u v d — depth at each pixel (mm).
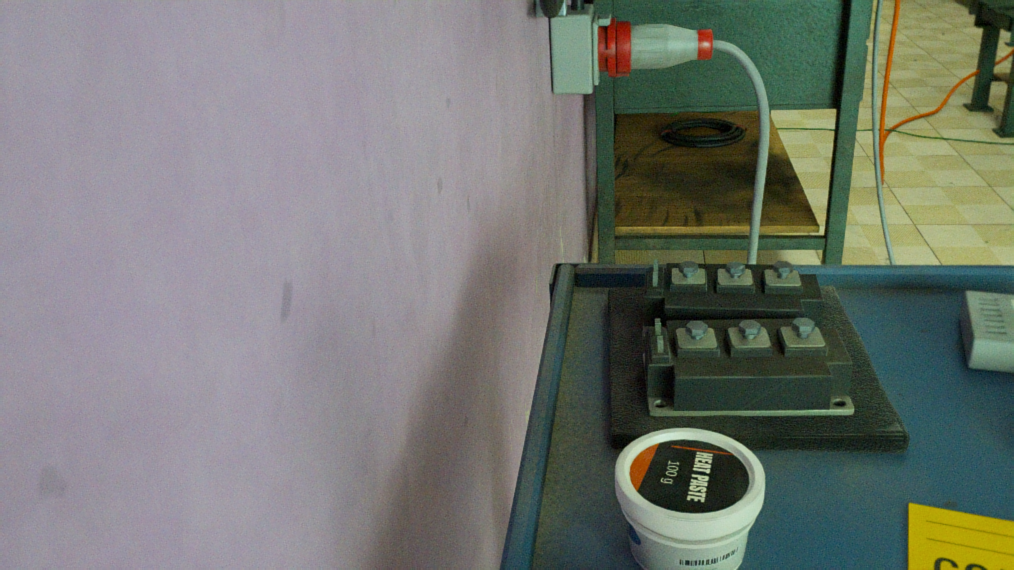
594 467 458
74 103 214
